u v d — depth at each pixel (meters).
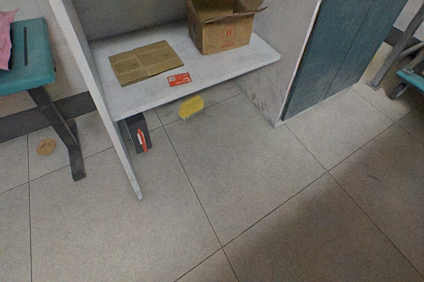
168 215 0.810
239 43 0.899
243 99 1.217
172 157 0.962
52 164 0.906
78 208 0.805
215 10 0.940
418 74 1.168
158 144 0.999
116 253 0.725
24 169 0.885
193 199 0.853
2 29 0.603
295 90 0.924
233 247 0.758
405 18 1.558
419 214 0.873
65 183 0.860
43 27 0.679
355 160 1.013
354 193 0.911
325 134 1.098
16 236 0.737
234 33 0.856
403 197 0.914
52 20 0.787
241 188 0.893
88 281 0.675
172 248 0.745
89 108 1.075
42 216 0.781
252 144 1.032
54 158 0.923
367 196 0.907
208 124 1.090
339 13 0.749
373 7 0.847
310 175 0.950
